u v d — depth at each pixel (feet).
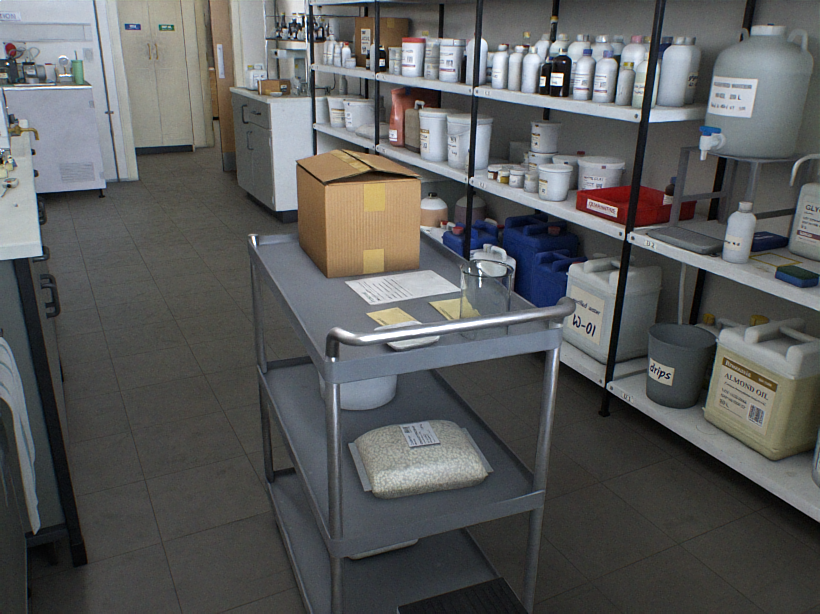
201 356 10.166
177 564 6.239
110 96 20.438
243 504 7.039
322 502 4.487
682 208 8.335
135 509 6.934
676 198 7.807
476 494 4.595
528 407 8.968
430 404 5.688
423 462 4.564
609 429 8.508
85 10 19.434
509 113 11.991
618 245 10.161
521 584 6.093
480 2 9.777
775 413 6.883
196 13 25.862
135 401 8.918
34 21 18.976
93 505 6.979
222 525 6.737
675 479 7.577
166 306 11.943
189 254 14.674
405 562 5.617
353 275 5.112
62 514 6.057
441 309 4.515
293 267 5.268
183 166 23.779
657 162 9.276
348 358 3.834
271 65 22.256
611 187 9.046
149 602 5.823
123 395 9.056
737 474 7.685
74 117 18.233
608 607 5.868
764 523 6.920
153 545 6.460
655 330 8.254
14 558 4.959
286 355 10.251
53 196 19.320
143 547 6.433
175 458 7.763
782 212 7.333
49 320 7.803
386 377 5.564
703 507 7.136
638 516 6.983
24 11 18.798
